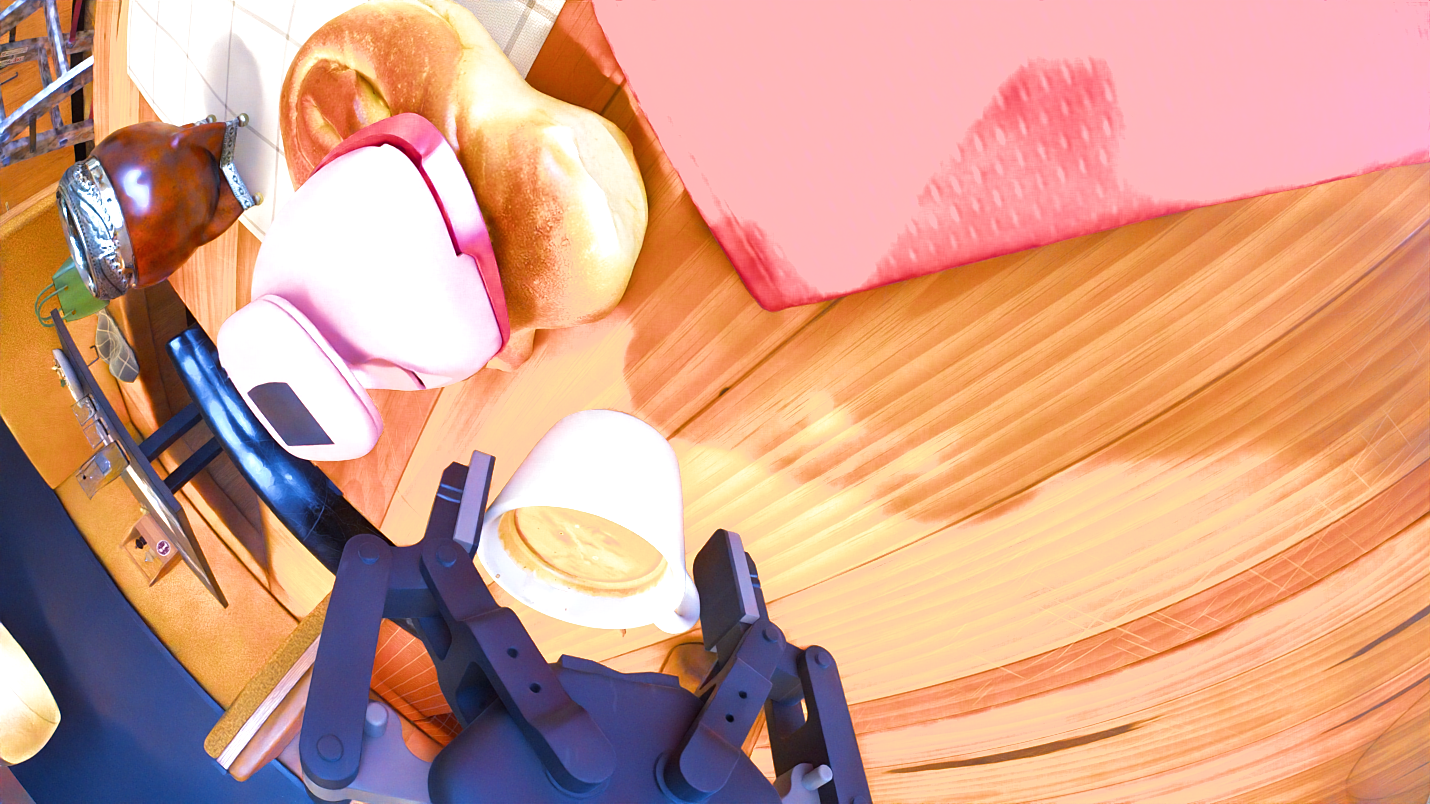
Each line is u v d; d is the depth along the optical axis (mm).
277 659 1231
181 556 1981
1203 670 200
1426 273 82
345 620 103
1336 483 131
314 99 145
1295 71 69
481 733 103
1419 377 96
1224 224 116
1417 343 93
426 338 146
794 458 223
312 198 125
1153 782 262
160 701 1991
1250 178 91
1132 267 136
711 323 203
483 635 115
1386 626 139
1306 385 124
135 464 1245
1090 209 114
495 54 156
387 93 143
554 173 152
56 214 1189
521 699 108
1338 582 145
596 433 177
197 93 238
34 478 1893
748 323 197
